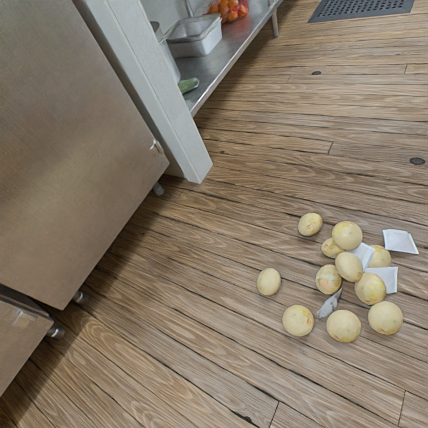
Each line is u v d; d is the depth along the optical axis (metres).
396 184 1.008
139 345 0.972
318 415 0.710
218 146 1.446
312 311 0.858
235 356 0.855
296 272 0.944
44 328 0.911
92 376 0.960
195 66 1.602
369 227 0.951
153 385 0.881
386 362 0.727
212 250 1.100
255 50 1.906
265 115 1.470
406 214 0.934
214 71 1.497
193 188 1.329
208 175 1.347
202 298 0.999
